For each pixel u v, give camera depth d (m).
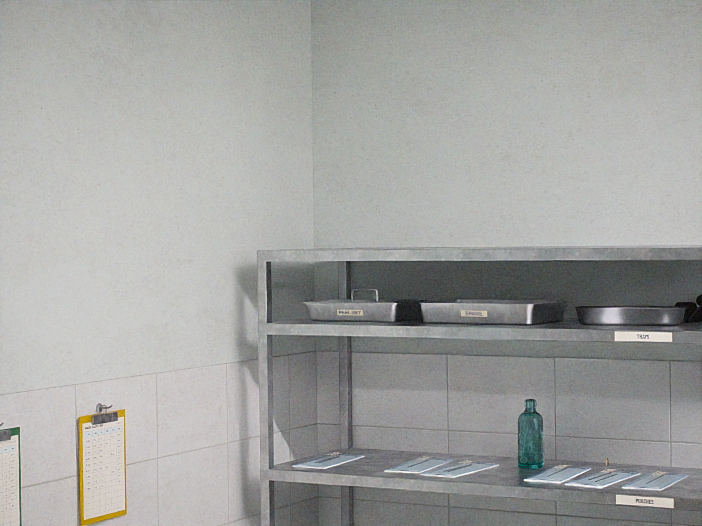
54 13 3.507
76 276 3.572
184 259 3.933
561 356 4.138
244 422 4.157
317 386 4.475
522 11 4.165
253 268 4.205
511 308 3.816
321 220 4.463
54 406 3.497
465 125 4.250
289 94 4.363
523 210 4.178
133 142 3.754
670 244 3.994
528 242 4.173
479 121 4.230
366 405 4.404
